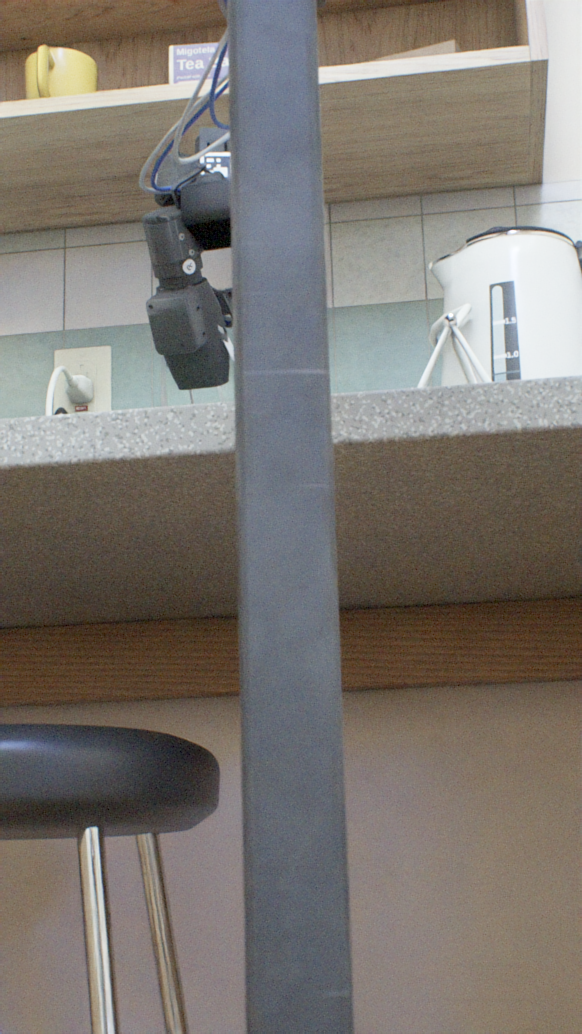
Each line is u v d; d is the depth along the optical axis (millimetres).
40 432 1013
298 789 534
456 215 1678
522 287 1287
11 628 1593
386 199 1697
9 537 1201
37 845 1569
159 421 1002
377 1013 1472
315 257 590
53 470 1018
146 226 1280
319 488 564
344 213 1701
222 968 1506
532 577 1406
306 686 544
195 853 1541
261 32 615
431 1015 1463
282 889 524
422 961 1478
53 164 1601
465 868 1494
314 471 566
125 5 1721
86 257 1739
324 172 1634
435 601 1510
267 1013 513
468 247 1329
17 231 1758
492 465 1034
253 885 525
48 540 1214
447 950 1476
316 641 548
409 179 1656
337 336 1663
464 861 1496
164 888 1272
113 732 1109
